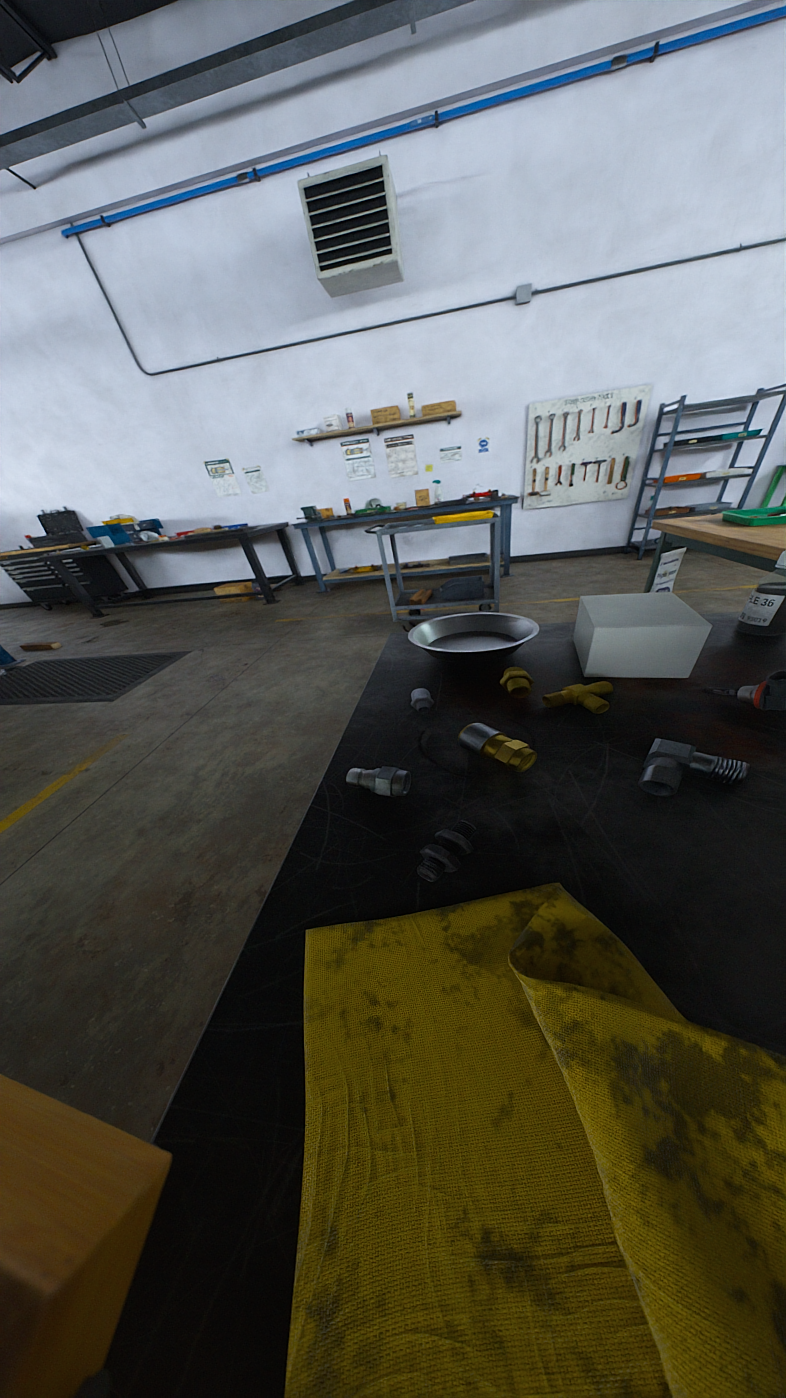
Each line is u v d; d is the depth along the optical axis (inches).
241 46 88.96
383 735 13.54
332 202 100.54
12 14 91.60
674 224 110.03
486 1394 3.60
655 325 124.24
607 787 10.15
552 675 16.00
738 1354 3.37
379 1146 5.03
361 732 13.87
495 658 16.93
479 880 8.23
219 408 153.52
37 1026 33.49
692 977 6.28
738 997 5.98
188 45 97.70
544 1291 4.02
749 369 128.83
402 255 119.93
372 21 86.30
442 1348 3.81
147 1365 3.93
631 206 108.71
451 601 107.92
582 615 16.63
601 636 14.05
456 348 133.39
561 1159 4.77
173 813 55.63
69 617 192.53
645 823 9.02
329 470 164.67
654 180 105.31
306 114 102.77
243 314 133.49
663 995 5.93
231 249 123.14
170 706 87.48
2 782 67.98
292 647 113.41
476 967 6.75
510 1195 4.58
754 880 7.55
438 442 153.16
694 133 99.70
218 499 178.46
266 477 169.47
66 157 112.36
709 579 124.53
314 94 100.54
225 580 208.08
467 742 11.53
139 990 35.10
